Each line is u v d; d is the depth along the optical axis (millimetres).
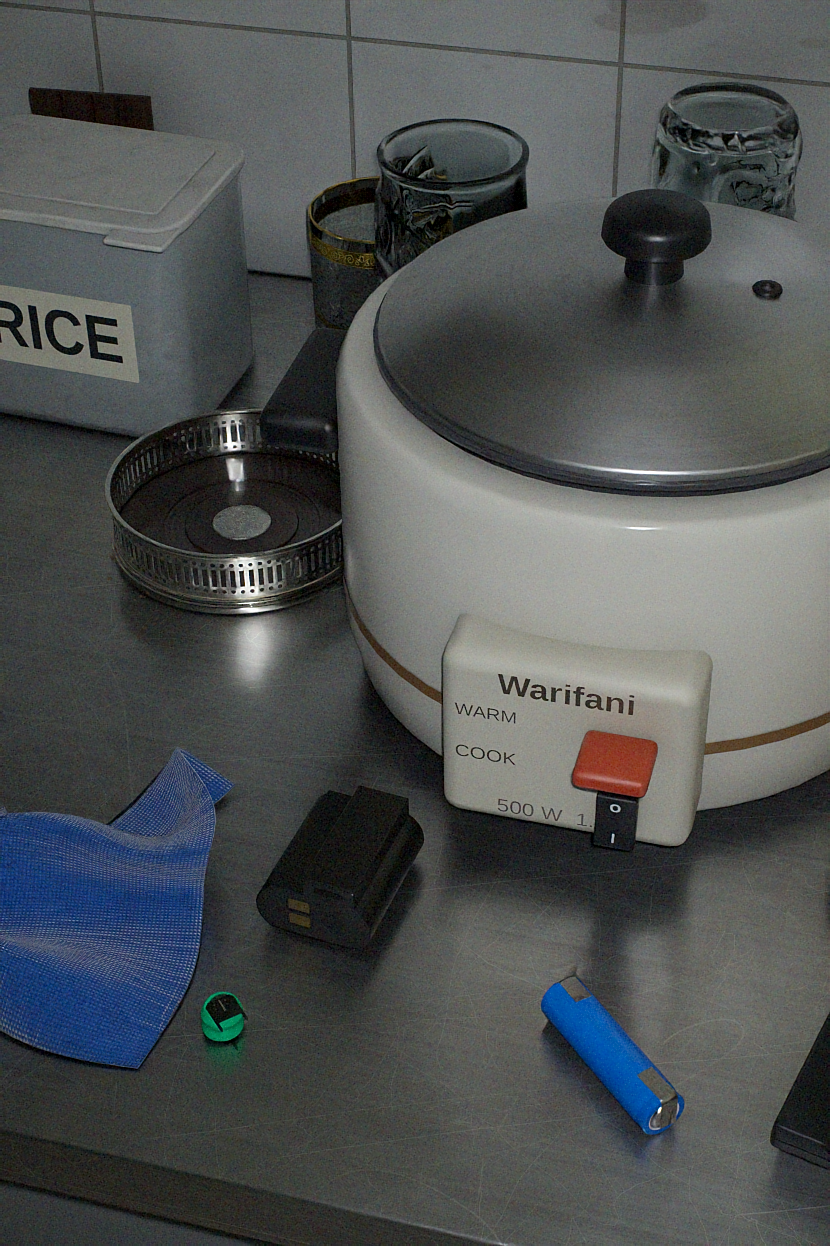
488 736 780
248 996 767
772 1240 680
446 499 757
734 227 840
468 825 838
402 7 1086
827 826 835
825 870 815
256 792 856
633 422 743
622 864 819
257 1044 749
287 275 1209
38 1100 730
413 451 768
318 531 989
